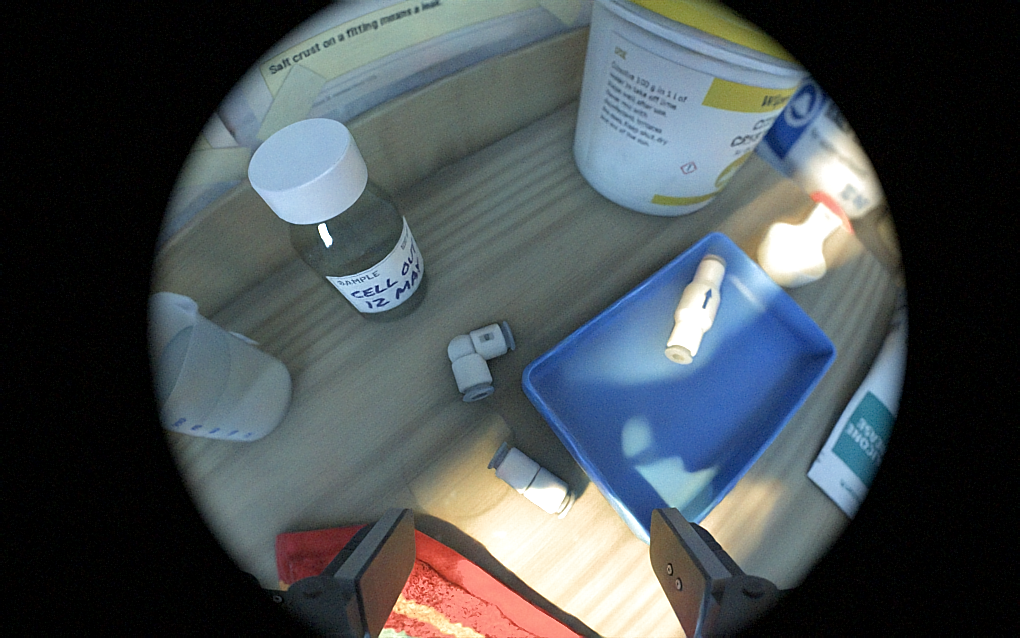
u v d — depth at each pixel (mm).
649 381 170
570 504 137
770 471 157
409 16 140
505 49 194
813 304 197
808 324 169
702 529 92
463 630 122
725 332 183
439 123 193
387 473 151
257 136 135
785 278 185
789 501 151
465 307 186
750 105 136
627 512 129
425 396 166
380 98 167
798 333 178
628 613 131
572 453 149
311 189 95
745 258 182
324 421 159
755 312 189
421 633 116
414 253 156
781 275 185
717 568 69
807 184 502
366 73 150
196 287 155
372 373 169
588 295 192
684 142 160
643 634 127
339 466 151
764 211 225
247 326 176
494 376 171
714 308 168
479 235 206
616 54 143
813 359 174
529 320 184
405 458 154
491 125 223
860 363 182
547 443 160
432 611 120
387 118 168
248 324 177
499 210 214
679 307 174
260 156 97
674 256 205
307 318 180
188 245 137
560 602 133
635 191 201
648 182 191
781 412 154
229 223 147
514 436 160
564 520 147
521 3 171
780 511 149
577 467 156
